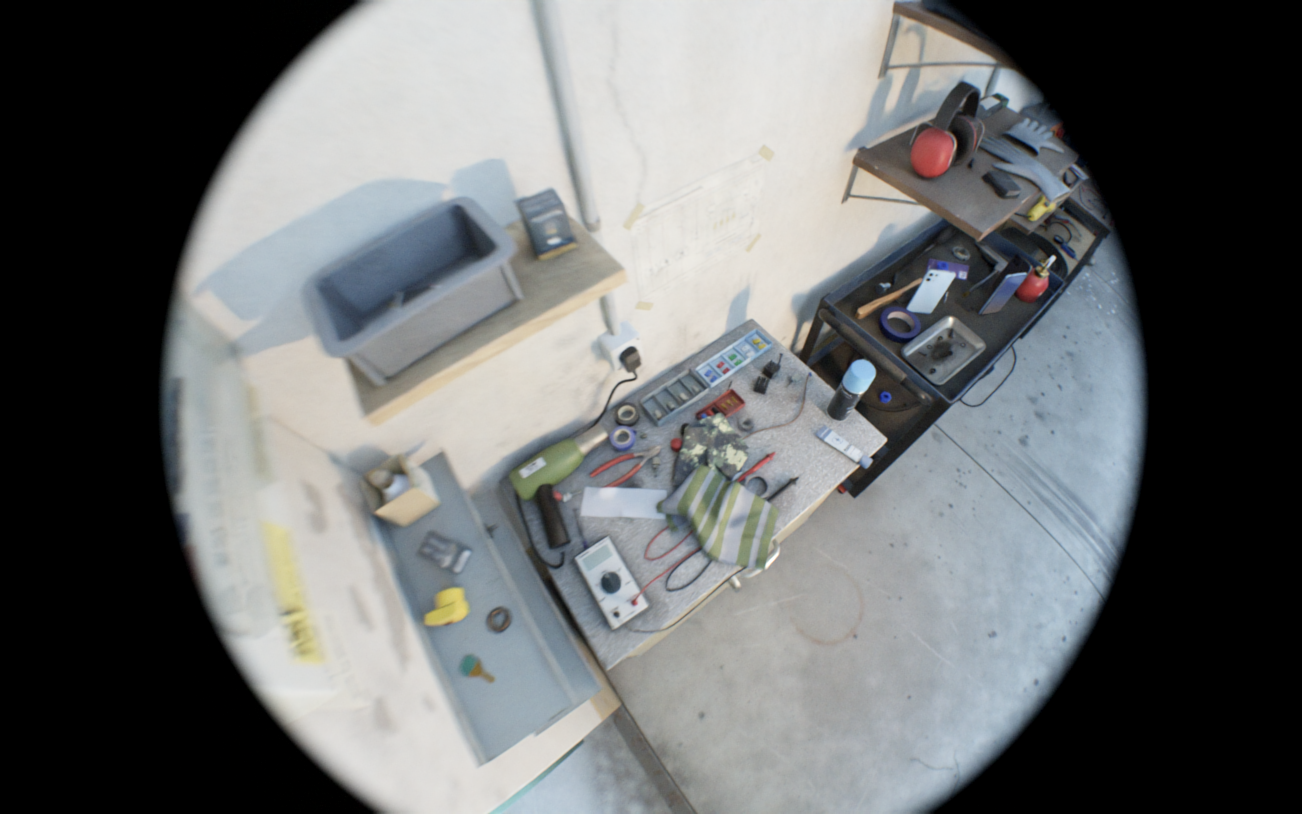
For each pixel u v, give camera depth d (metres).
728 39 0.517
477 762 0.458
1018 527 1.610
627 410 1.002
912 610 1.500
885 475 1.774
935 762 1.229
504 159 0.470
